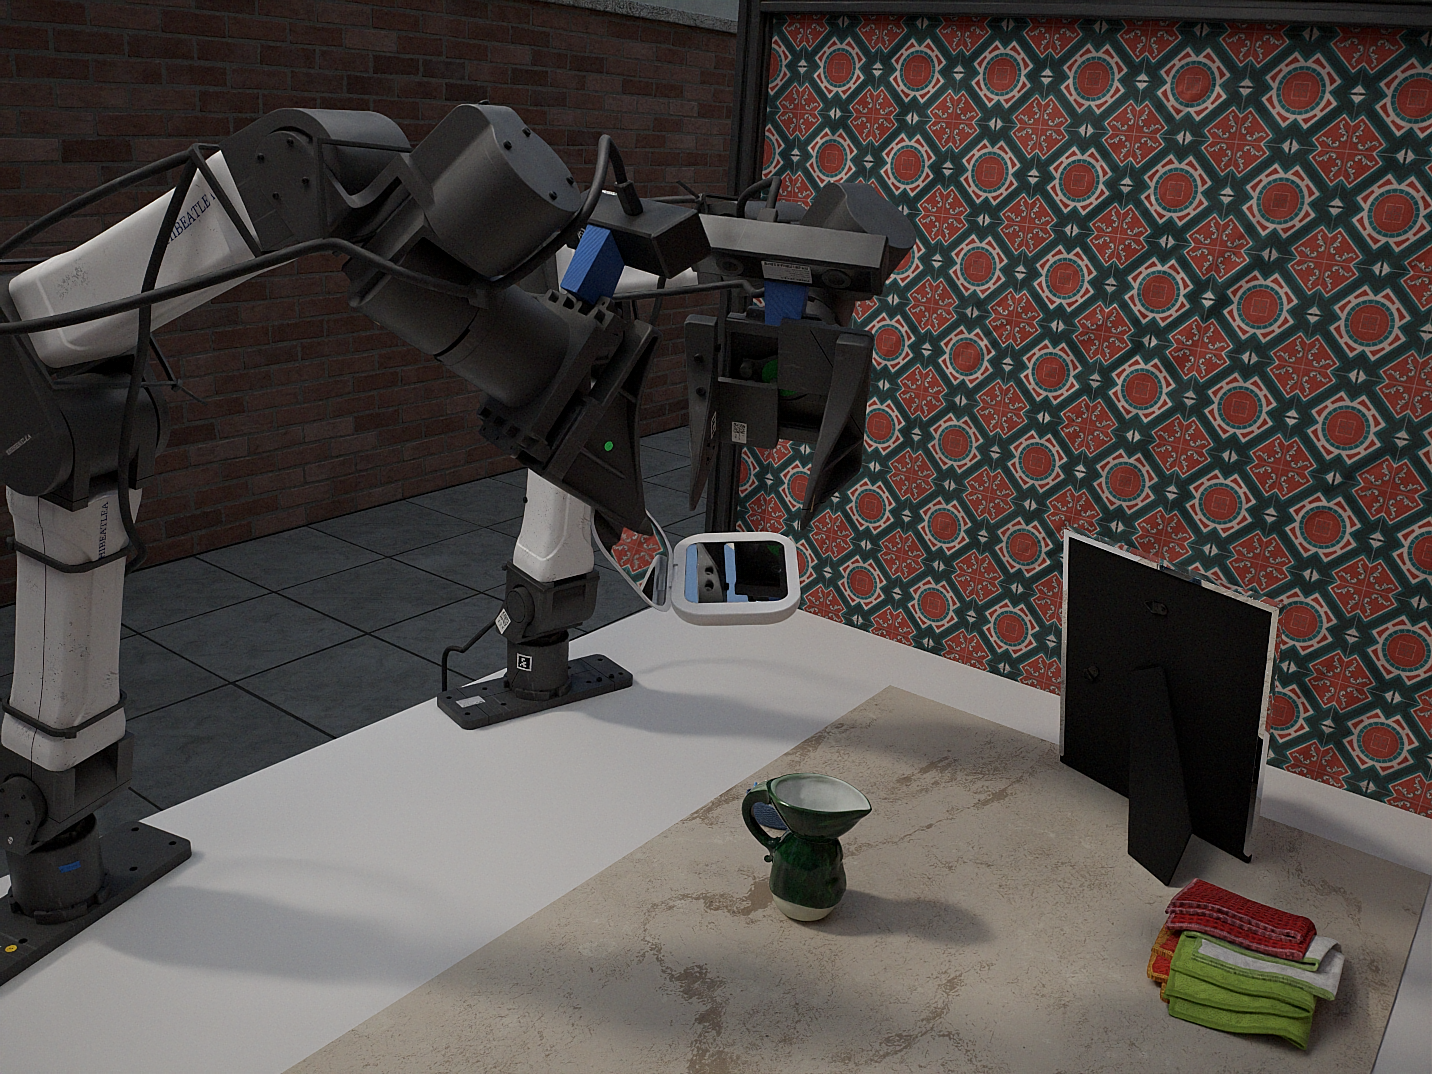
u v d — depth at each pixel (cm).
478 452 499.8
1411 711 109.8
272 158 57.4
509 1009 79.7
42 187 331.4
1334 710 114.1
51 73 325.2
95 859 84.8
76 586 73.0
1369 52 99.7
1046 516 127.9
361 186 59.0
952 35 121.8
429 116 436.2
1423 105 98.2
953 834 103.6
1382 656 110.3
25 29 316.5
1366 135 101.4
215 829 97.2
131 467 73.7
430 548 422.3
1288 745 117.6
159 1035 75.1
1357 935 92.6
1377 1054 80.1
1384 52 99.0
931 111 125.1
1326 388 108.2
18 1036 73.8
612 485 68.2
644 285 96.8
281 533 426.9
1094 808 109.0
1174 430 117.5
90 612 74.7
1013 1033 80.4
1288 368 109.8
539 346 62.9
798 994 83.0
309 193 57.3
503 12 451.7
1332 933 92.7
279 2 376.0
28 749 77.3
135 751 279.3
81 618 74.3
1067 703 113.1
